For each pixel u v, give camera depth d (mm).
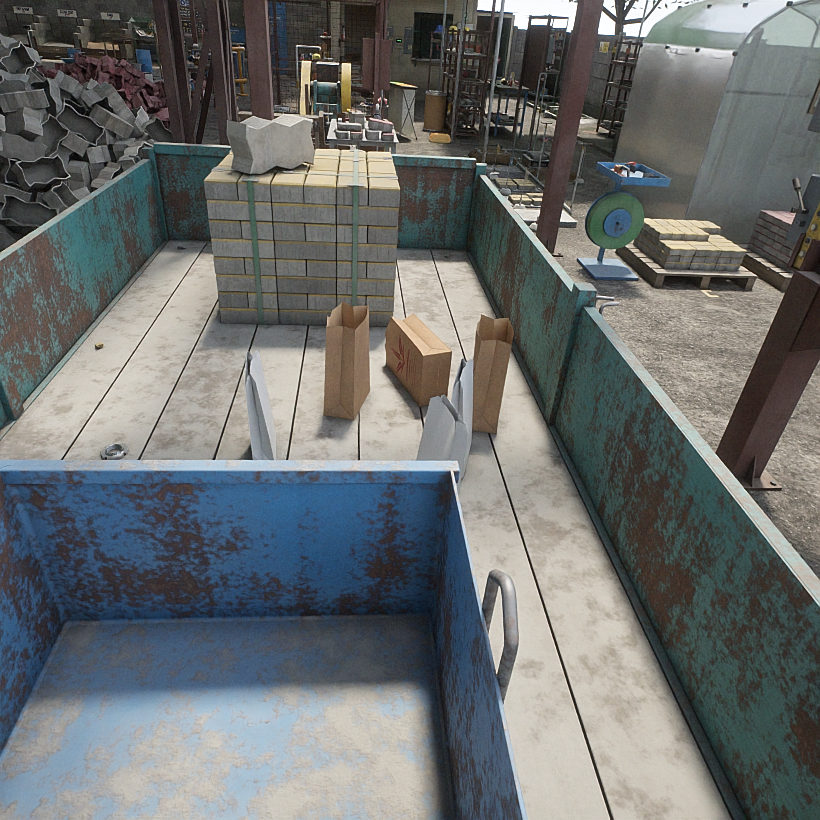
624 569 1215
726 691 880
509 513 1335
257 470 795
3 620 775
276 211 1861
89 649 908
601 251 5373
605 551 1254
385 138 5600
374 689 882
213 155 2561
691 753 908
